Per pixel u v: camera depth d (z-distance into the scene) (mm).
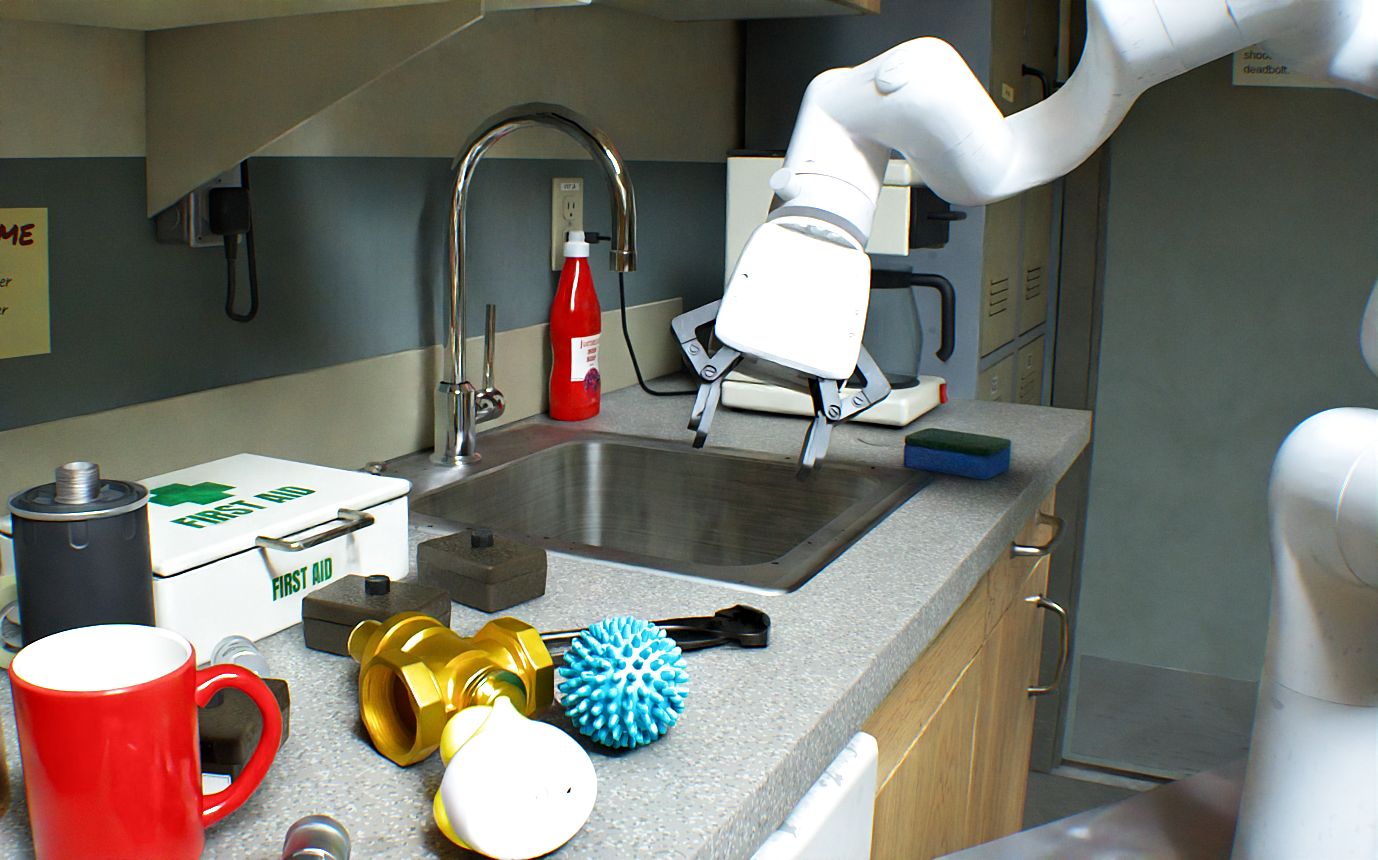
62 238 938
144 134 998
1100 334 2404
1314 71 808
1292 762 680
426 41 849
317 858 498
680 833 574
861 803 796
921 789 1125
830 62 1913
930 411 1602
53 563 652
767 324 866
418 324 1343
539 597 898
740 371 901
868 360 877
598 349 1674
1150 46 777
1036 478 1264
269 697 546
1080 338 2383
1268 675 703
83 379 968
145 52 987
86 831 496
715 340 914
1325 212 2179
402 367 1313
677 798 607
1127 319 2388
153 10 854
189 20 921
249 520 817
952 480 1244
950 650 1167
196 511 835
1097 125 847
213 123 958
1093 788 2446
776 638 822
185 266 1051
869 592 912
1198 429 2346
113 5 820
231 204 995
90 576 657
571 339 1497
